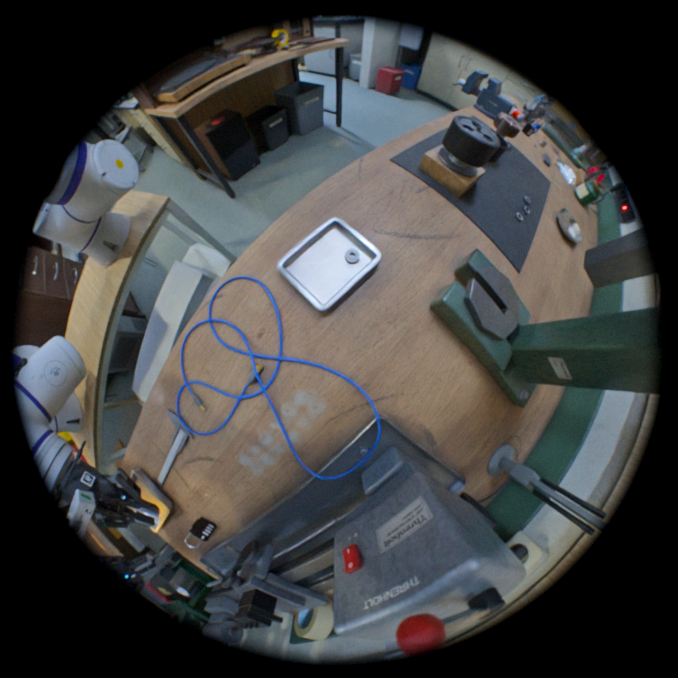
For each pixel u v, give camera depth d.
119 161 0.185
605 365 0.090
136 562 0.102
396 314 0.279
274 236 0.282
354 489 0.265
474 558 0.056
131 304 0.960
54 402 0.108
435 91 1.032
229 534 0.262
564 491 0.118
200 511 0.263
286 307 0.278
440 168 0.254
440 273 0.281
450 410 0.274
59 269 0.418
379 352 0.277
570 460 0.173
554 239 0.289
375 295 0.280
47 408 0.092
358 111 1.157
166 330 0.824
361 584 0.082
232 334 0.277
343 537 0.147
